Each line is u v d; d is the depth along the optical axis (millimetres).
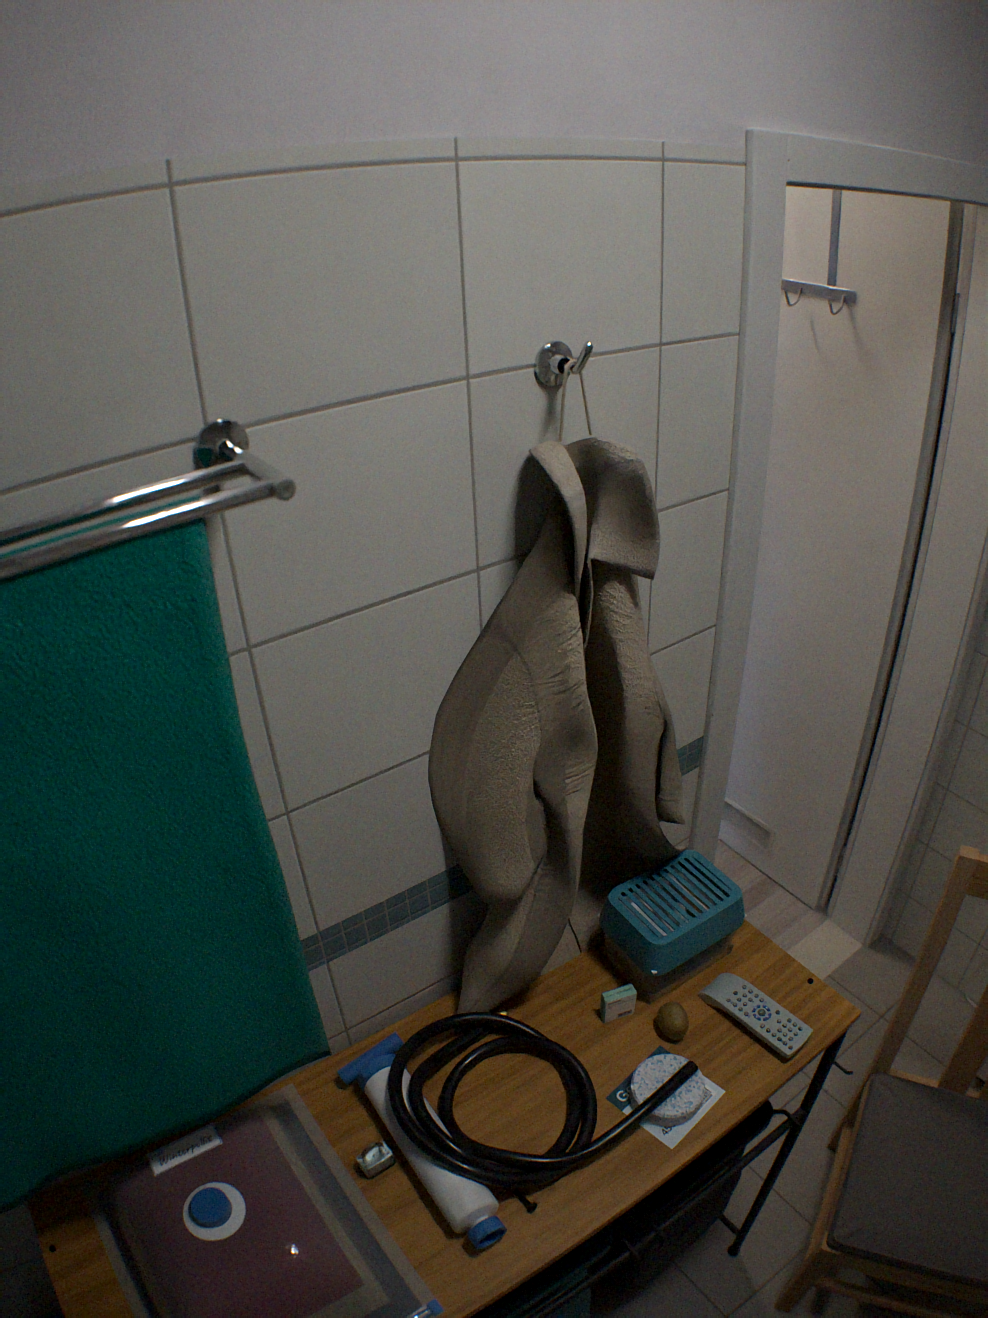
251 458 594
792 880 2469
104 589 515
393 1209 862
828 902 2450
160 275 571
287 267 624
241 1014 740
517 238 729
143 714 566
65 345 552
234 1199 749
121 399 595
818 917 2403
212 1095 752
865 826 2161
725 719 1241
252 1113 879
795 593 2119
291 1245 716
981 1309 1339
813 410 1877
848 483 1866
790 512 2045
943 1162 1294
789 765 2335
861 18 840
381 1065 973
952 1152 1308
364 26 564
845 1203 1271
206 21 500
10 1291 905
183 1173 776
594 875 1217
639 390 892
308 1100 990
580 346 822
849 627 2003
